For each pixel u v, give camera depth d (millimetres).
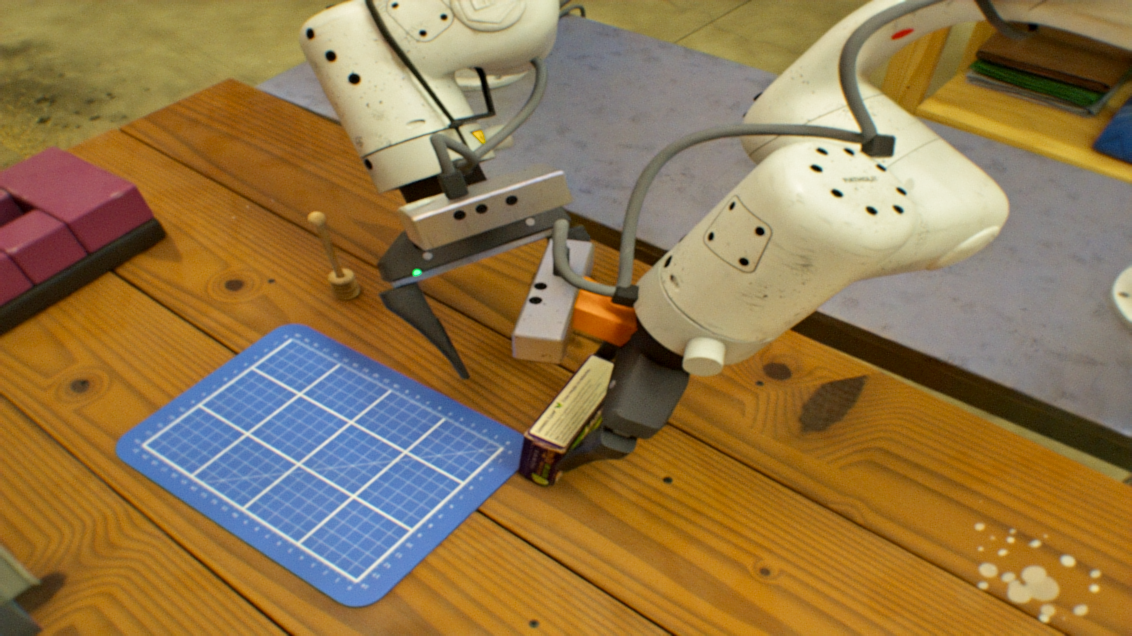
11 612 510
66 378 685
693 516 592
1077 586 550
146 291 752
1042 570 558
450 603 551
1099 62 1916
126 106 2468
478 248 563
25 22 2843
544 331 458
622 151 940
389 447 631
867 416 648
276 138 906
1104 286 788
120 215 744
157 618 545
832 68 431
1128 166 1816
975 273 802
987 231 432
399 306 556
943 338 747
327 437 638
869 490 604
